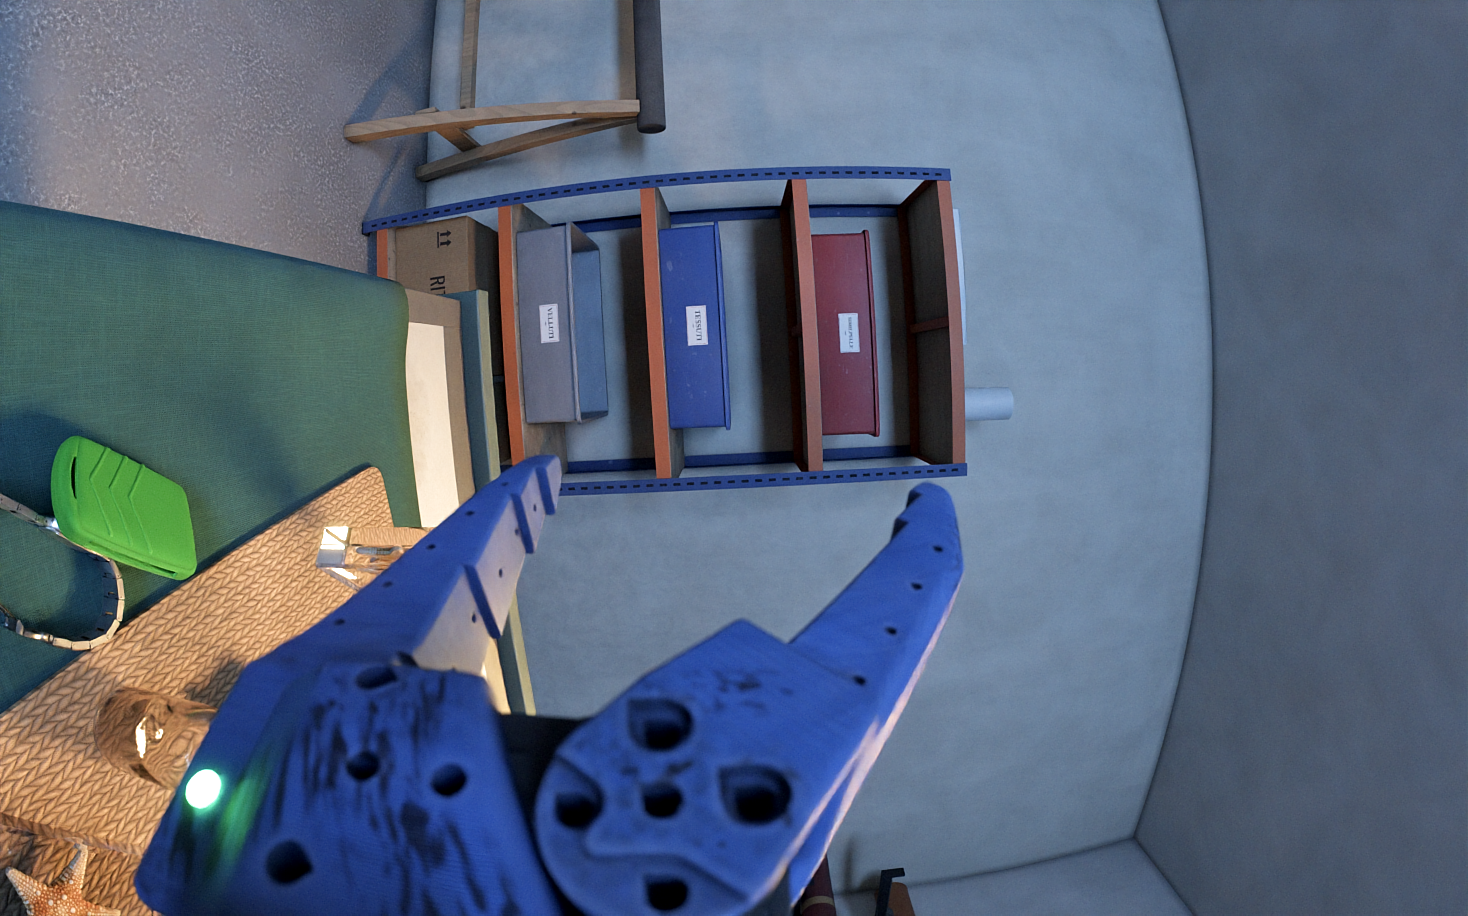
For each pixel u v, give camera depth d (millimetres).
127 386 199
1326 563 1364
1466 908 461
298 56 1207
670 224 2009
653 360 1660
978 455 2091
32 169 538
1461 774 661
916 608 76
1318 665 1348
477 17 1670
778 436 2121
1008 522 2119
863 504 2139
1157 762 2239
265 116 1132
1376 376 1132
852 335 1652
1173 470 2050
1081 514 2099
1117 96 1847
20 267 131
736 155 1989
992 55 1866
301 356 336
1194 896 1718
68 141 599
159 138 816
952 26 1858
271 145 1176
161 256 210
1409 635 971
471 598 87
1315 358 1397
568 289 1667
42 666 140
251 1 974
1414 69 708
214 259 248
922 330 1891
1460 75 560
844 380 1674
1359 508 1223
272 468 308
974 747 2259
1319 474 1410
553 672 2297
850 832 2347
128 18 645
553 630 2270
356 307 391
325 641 67
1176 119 1835
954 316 1598
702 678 51
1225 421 1921
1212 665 1949
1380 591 1111
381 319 427
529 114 1599
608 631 2257
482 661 89
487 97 1993
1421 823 748
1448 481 867
